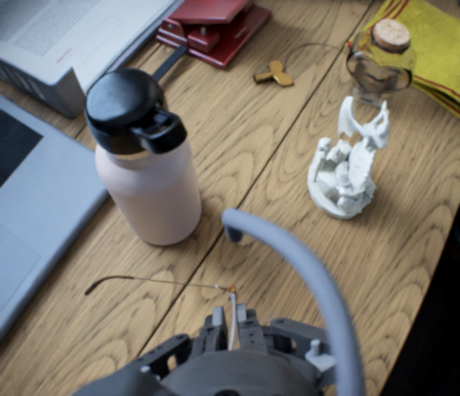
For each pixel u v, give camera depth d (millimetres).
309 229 374
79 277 360
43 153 399
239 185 395
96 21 495
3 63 403
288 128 423
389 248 364
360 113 429
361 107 432
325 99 437
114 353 331
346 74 453
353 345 72
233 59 463
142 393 93
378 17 489
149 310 347
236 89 446
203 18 417
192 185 313
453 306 1057
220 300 349
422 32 469
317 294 79
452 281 1088
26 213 371
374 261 359
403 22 475
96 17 498
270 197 389
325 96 439
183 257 366
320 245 367
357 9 503
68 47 476
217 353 152
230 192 392
